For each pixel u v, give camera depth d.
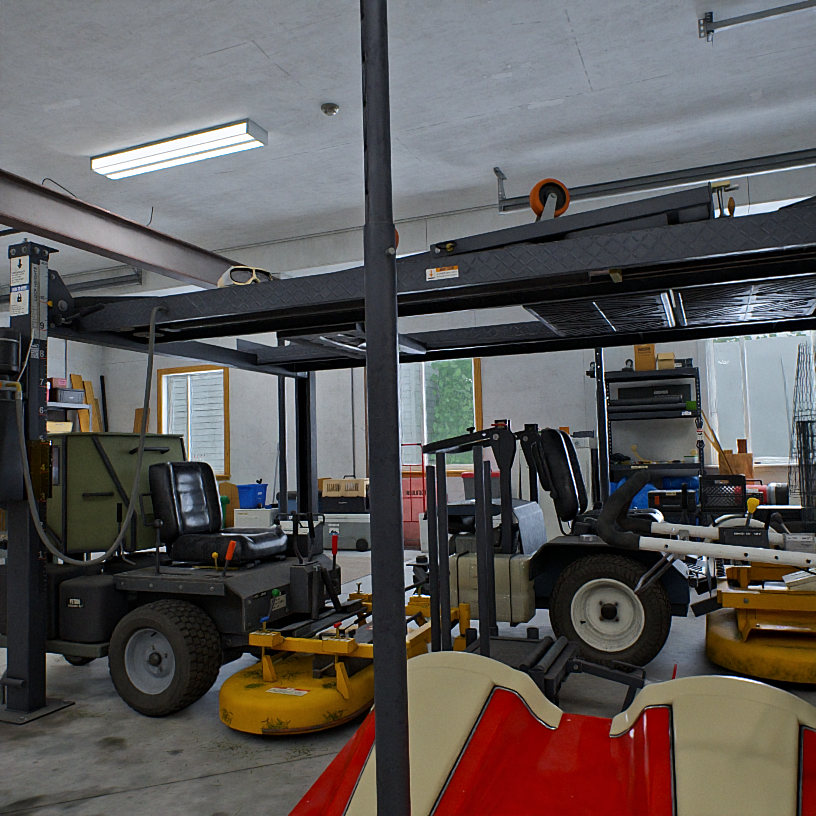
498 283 2.839
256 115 4.245
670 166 5.173
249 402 9.675
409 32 3.455
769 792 1.672
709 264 2.623
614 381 7.789
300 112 4.223
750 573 4.010
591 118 4.397
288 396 9.445
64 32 3.375
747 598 3.293
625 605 3.461
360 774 2.014
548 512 7.350
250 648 3.173
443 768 1.943
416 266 2.754
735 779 1.712
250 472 9.611
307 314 3.219
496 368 8.382
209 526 3.672
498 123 4.432
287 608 3.251
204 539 3.322
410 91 4.015
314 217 6.062
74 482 3.447
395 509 1.556
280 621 3.571
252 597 3.014
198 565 3.657
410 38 3.505
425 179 5.298
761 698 1.915
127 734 2.809
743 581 4.000
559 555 3.753
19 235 6.311
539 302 3.026
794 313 3.442
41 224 4.324
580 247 2.518
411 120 4.362
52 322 3.285
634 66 3.813
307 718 2.658
